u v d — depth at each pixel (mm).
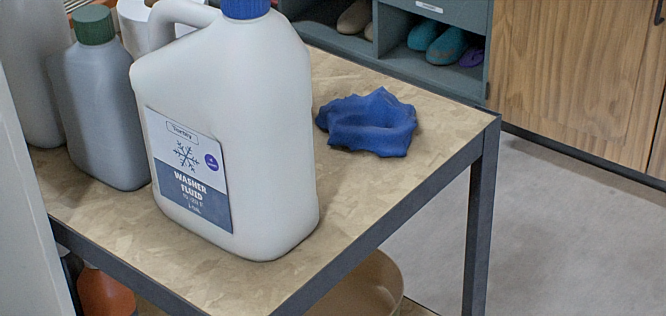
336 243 971
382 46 2875
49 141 1118
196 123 874
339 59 1271
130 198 1048
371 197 1029
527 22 2291
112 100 975
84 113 1010
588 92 2278
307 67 863
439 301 2125
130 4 1207
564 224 2318
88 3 1322
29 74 1063
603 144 2330
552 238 2279
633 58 2153
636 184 2430
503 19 2336
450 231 2314
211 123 859
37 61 1058
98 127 1007
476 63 2819
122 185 1044
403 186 1042
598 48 2199
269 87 826
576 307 2095
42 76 1070
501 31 2359
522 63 2362
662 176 2267
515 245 2264
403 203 1027
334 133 1100
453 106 1166
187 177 936
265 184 888
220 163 883
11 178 941
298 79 855
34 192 945
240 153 866
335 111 1112
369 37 2961
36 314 1097
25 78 1066
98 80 962
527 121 2449
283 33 843
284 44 841
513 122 2482
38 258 1004
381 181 1051
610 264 2199
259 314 895
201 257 964
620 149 2305
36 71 1063
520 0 2272
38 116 1097
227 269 947
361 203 1022
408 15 2928
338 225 994
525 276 2178
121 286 1237
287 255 960
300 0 3119
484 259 1274
